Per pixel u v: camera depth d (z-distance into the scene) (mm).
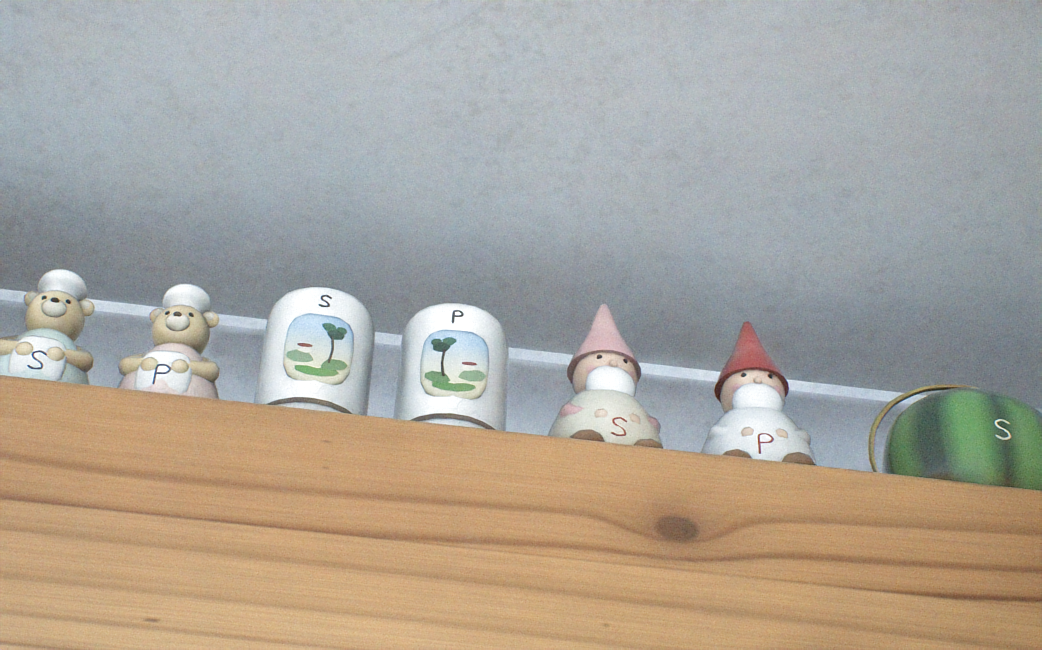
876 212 603
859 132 573
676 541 505
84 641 460
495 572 491
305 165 595
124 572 474
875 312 645
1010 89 556
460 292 645
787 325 653
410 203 608
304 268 638
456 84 563
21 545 475
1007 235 609
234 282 645
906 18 534
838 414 683
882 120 568
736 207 604
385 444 512
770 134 575
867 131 573
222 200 611
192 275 643
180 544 482
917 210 601
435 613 480
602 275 634
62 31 552
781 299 641
